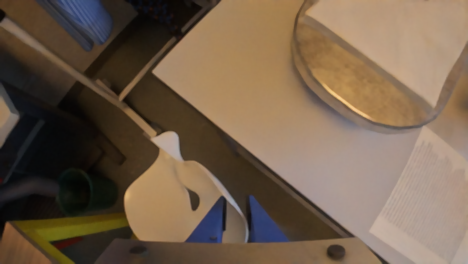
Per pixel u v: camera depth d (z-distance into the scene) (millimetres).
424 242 285
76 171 993
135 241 86
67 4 369
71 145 1264
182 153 1215
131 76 1321
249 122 335
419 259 281
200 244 86
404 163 310
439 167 304
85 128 1117
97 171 1224
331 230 1097
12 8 714
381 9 248
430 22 242
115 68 1340
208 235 131
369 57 237
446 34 238
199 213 252
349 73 235
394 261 284
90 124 1212
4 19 457
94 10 444
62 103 1256
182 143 1225
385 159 313
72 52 1115
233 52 358
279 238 127
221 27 368
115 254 76
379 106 227
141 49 1353
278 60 351
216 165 1193
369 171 311
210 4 1160
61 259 387
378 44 239
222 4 377
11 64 850
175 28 754
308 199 310
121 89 1309
